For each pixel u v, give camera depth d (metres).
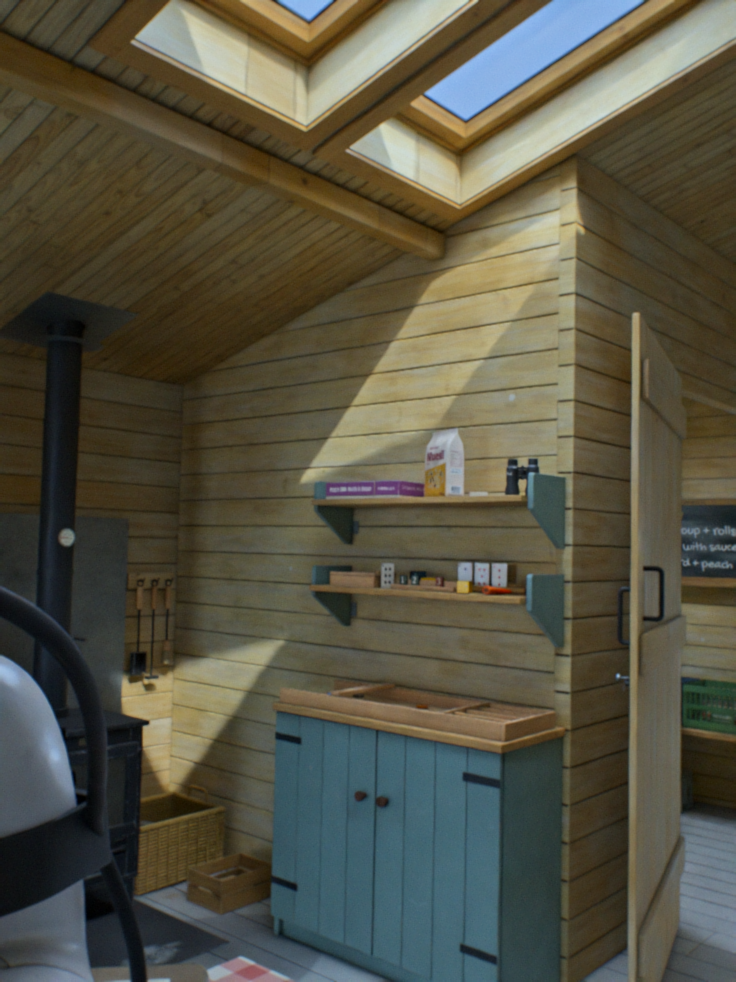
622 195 3.260
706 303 3.840
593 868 3.005
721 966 3.049
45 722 0.298
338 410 3.635
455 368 3.276
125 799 3.309
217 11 2.365
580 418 2.992
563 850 2.889
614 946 3.095
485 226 3.230
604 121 2.843
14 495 3.648
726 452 5.083
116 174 2.673
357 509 3.538
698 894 3.693
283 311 3.735
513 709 2.976
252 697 3.857
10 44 2.088
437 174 3.086
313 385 3.734
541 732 2.819
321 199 2.853
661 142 3.043
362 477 3.531
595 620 3.041
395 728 2.882
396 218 3.132
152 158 2.632
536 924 2.769
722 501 5.060
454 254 3.309
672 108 2.869
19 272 3.086
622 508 3.209
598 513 3.072
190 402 4.247
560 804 2.892
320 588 3.317
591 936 2.976
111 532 3.942
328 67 2.571
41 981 0.260
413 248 3.244
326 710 3.110
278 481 3.833
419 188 3.016
